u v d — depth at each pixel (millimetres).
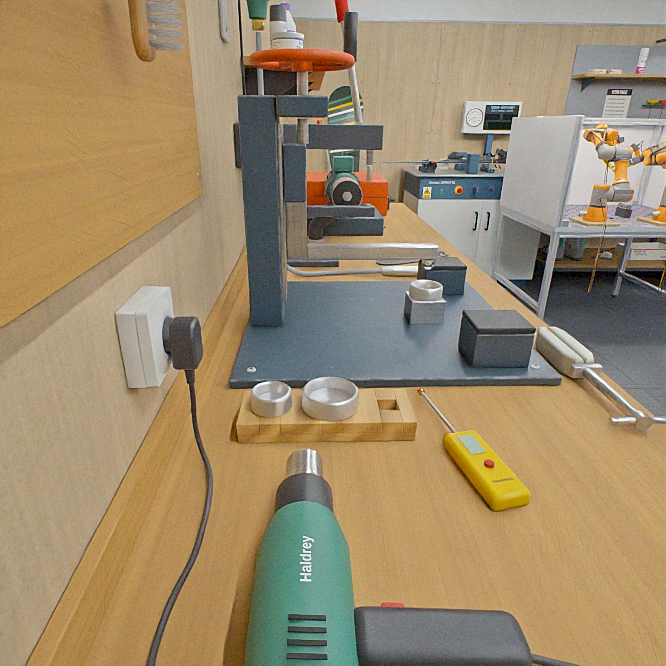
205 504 483
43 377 320
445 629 322
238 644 358
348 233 1667
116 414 440
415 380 706
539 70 3870
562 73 3885
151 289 497
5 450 280
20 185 265
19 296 263
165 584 404
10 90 257
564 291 3956
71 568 356
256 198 786
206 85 836
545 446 583
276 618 303
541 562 428
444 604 390
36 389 312
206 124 834
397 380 705
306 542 353
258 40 1000
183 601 390
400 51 3779
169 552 434
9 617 283
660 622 377
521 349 725
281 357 763
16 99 262
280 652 284
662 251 4044
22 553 296
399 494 505
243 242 1289
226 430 607
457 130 4029
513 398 685
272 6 1532
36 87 281
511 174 3317
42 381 319
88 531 383
